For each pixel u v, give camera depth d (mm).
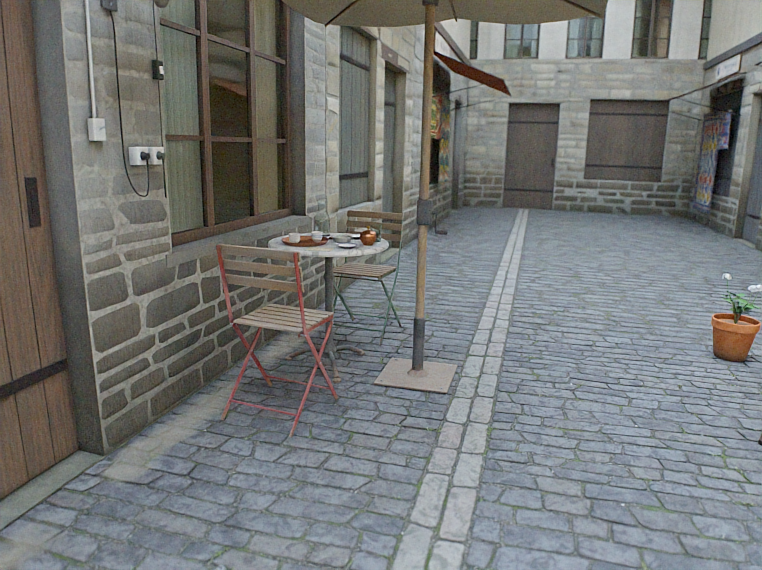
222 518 1896
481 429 2557
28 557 1664
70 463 2186
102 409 2219
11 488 1965
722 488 2102
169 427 2512
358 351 3431
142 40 2262
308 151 4034
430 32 2716
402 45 6378
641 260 6755
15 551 1688
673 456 2334
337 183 4663
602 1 2829
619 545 1791
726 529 1862
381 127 5809
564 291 5146
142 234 2377
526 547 1789
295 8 3195
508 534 1849
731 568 1678
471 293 5013
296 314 2690
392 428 2554
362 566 1689
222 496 2020
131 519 1875
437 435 2509
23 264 1956
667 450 2383
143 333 2437
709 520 1911
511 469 2235
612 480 2161
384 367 3284
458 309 4496
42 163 1997
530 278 5652
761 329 4112
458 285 5290
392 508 1978
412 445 2409
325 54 4192
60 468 2148
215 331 3013
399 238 3752
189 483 2094
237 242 3160
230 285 3129
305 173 4443
